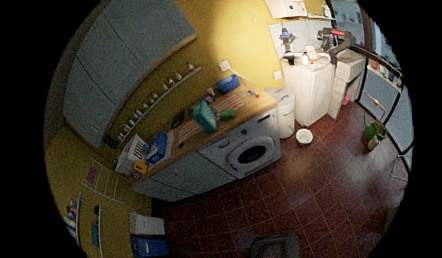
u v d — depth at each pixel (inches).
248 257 26.10
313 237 20.62
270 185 43.39
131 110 34.24
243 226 36.83
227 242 34.01
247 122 26.25
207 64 33.29
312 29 24.94
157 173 30.66
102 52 8.78
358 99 33.97
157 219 48.91
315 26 23.26
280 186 41.00
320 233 20.04
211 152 30.08
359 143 27.94
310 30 25.56
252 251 22.39
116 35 8.37
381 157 14.76
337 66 24.03
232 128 24.92
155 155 28.32
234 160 34.55
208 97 33.53
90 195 20.13
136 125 39.65
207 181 42.90
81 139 25.58
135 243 24.52
